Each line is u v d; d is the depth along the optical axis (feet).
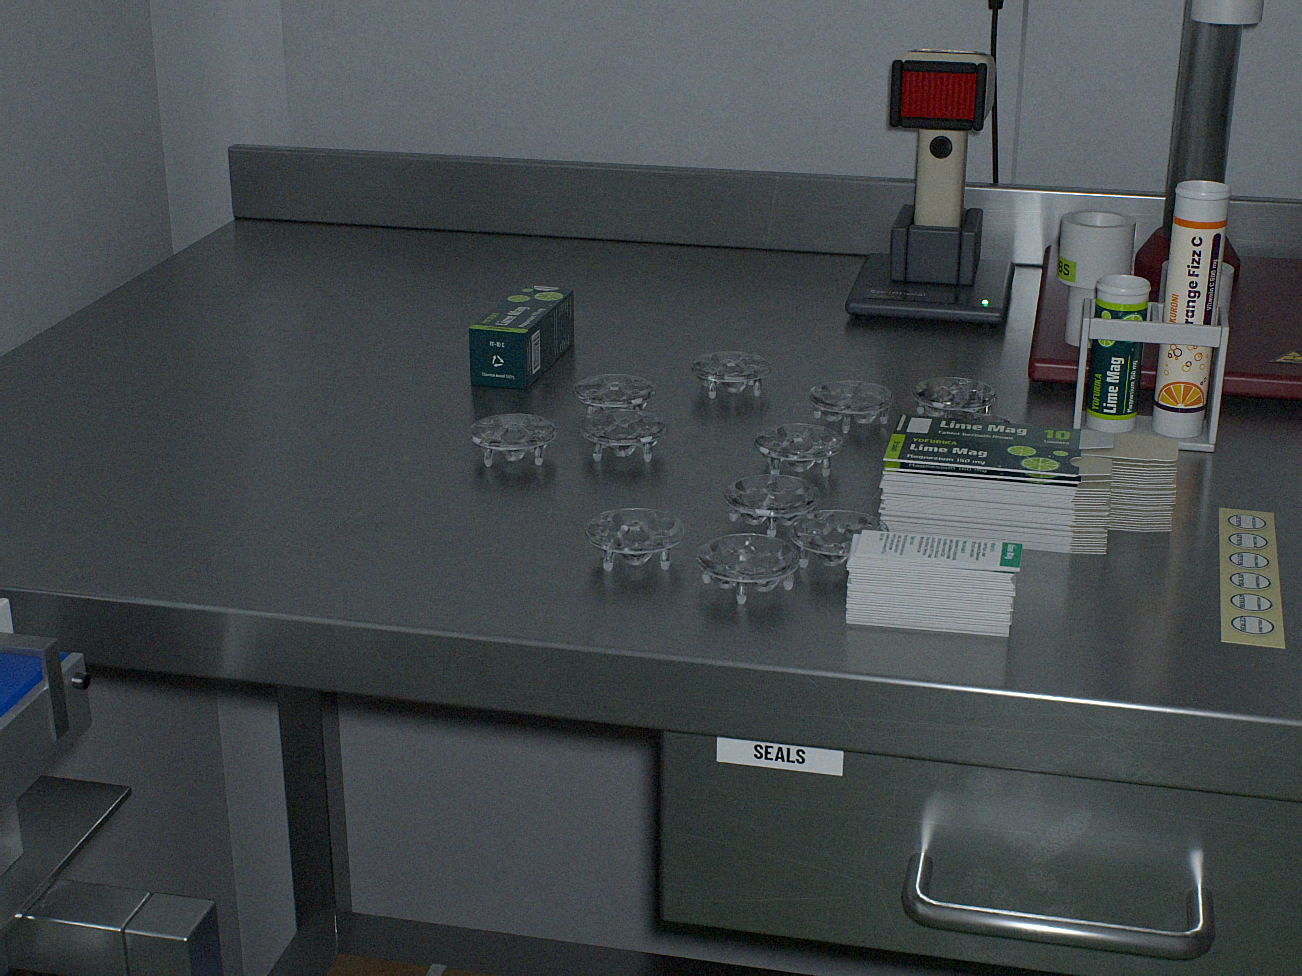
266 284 4.641
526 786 5.963
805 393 3.921
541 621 2.956
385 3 5.125
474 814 6.047
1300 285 4.386
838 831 3.006
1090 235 3.854
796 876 3.054
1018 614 2.980
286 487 3.454
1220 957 2.939
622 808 5.916
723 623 2.950
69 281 4.727
